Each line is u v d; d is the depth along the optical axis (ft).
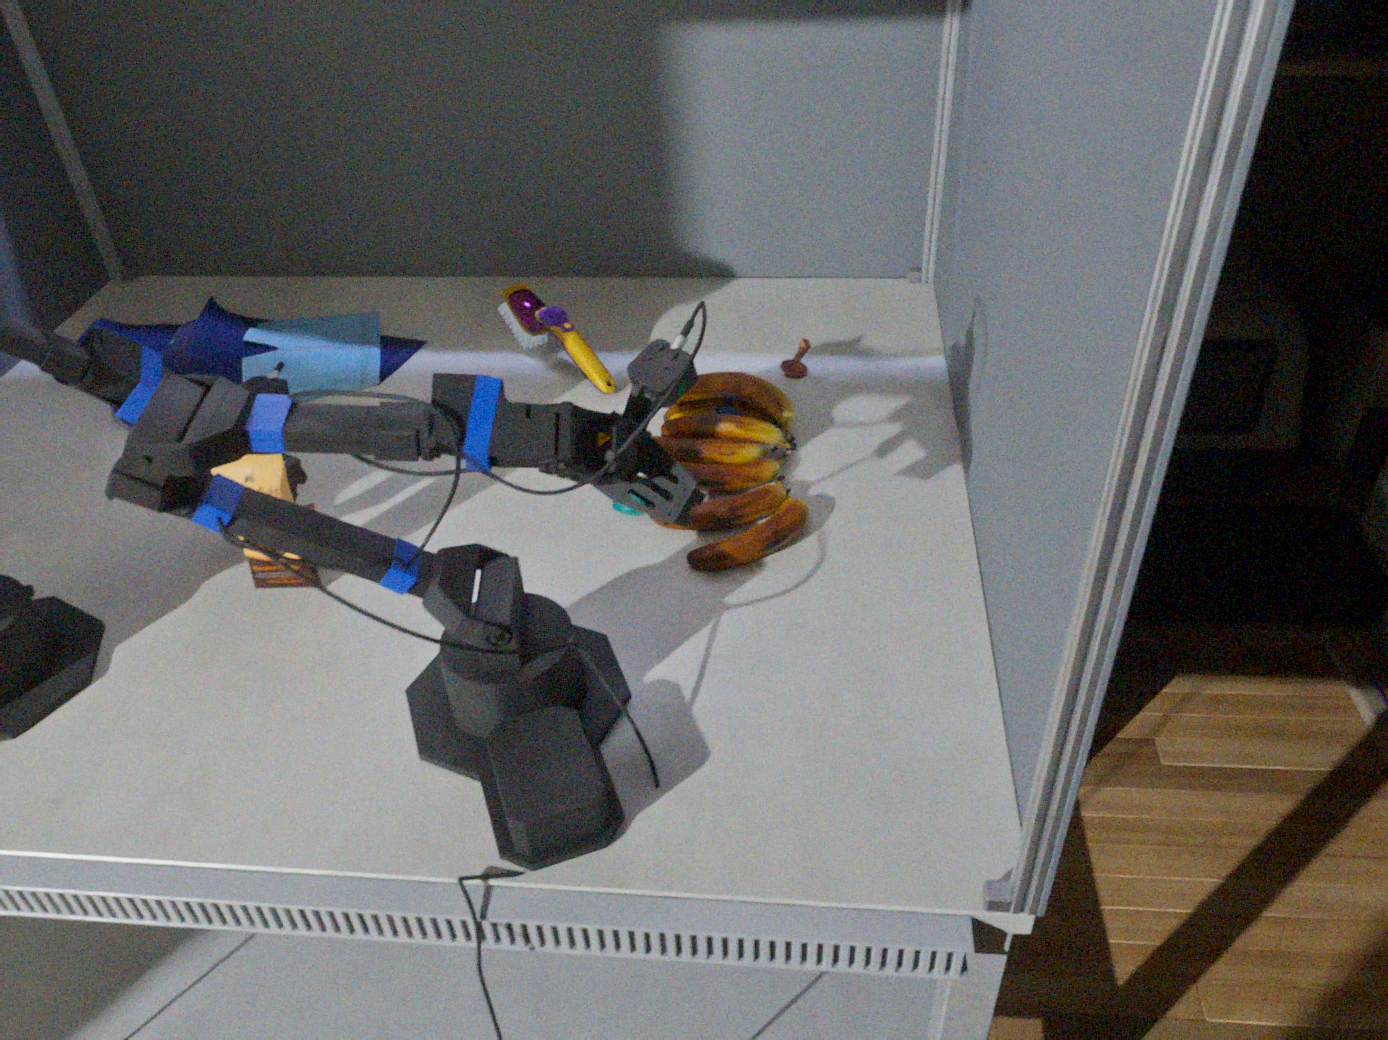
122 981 4.646
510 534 4.138
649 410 3.060
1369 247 8.773
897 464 4.377
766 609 3.748
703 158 5.381
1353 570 7.402
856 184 5.386
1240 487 8.062
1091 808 6.022
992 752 3.222
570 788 2.967
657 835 3.048
